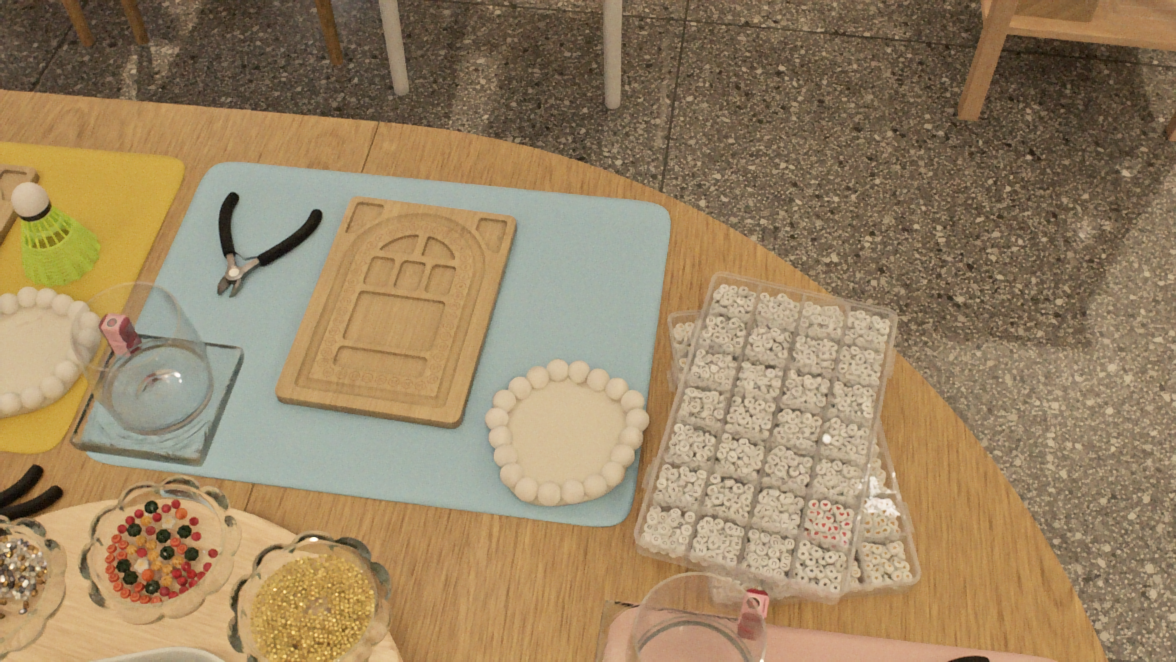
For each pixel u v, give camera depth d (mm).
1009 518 793
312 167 992
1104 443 1691
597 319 894
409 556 781
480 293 897
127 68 2189
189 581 720
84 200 972
